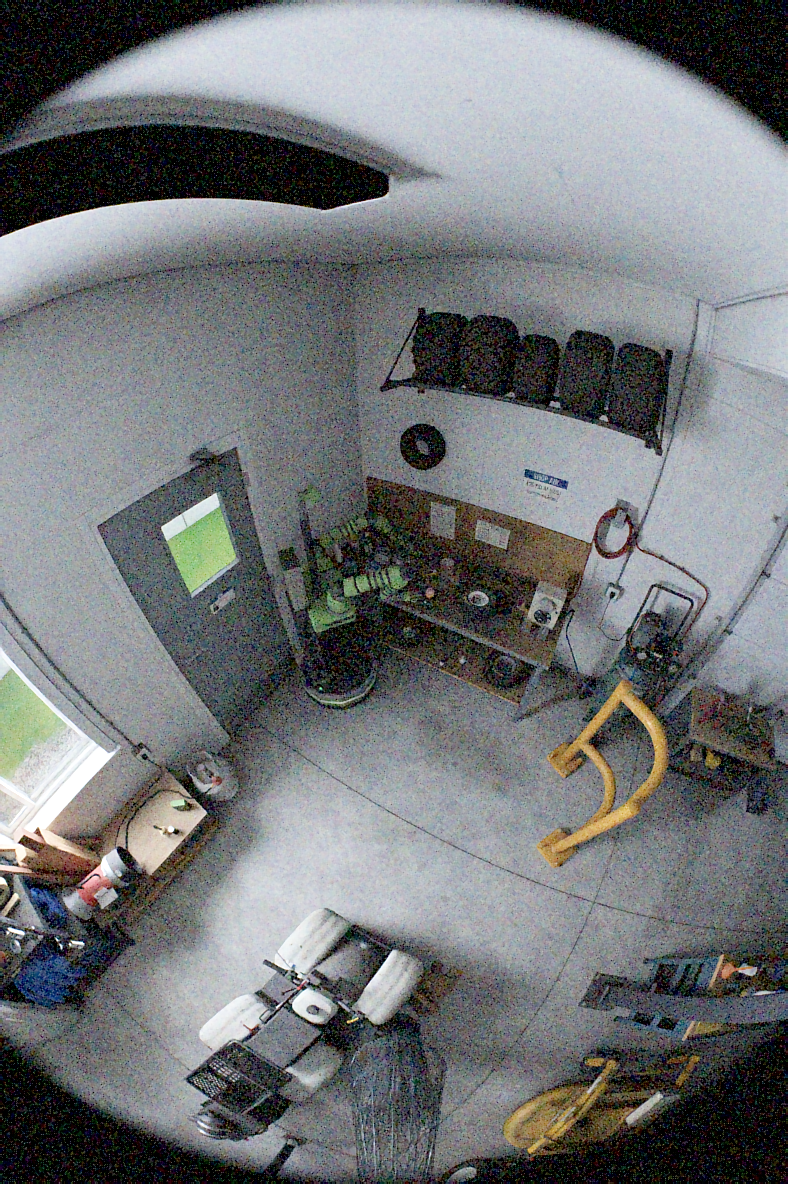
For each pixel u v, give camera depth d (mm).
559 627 2359
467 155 356
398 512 3033
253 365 1697
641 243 620
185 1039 758
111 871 1220
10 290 365
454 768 2484
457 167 420
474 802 2277
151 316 1087
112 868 1235
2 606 951
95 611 1410
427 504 2822
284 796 2322
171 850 1595
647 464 1738
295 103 164
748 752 1597
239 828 2110
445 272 1658
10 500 883
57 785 1370
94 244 431
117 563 1460
